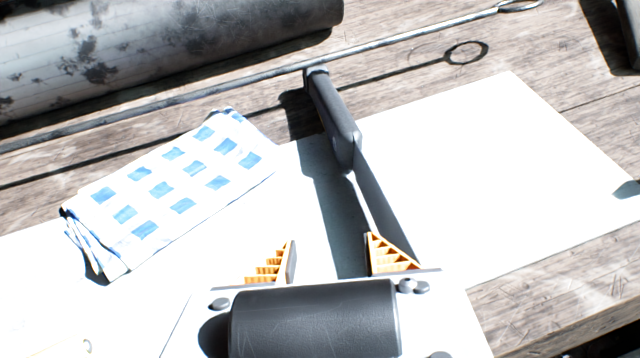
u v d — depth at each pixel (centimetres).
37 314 42.1
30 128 60.8
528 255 40.8
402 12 69.5
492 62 59.5
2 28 54.0
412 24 67.1
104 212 47.9
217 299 17.4
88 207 48.7
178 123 58.2
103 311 41.6
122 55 56.9
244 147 51.5
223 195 47.3
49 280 44.4
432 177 47.6
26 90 55.8
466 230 43.1
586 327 38.5
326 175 49.3
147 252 44.0
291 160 51.3
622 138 49.0
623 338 92.5
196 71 65.2
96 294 42.8
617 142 48.7
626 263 39.9
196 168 50.7
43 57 54.7
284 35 63.0
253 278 21.4
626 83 54.4
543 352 38.8
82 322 41.1
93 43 55.5
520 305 38.5
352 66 62.1
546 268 40.4
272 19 60.2
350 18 69.9
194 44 59.0
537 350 38.1
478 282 39.7
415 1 71.1
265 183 49.5
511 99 53.9
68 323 41.2
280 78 62.0
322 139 52.9
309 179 49.2
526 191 45.3
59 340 40.3
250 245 44.6
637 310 40.0
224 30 59.1
